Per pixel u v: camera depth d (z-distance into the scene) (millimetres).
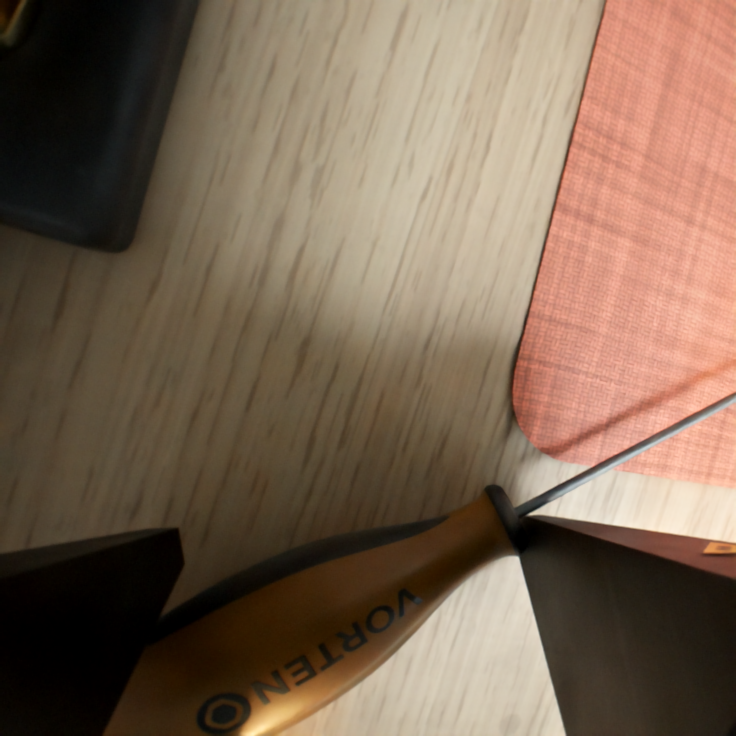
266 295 105
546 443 137
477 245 122
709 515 170
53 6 76
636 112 133
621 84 129
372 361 116
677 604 62
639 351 145
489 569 138
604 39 126
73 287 92
